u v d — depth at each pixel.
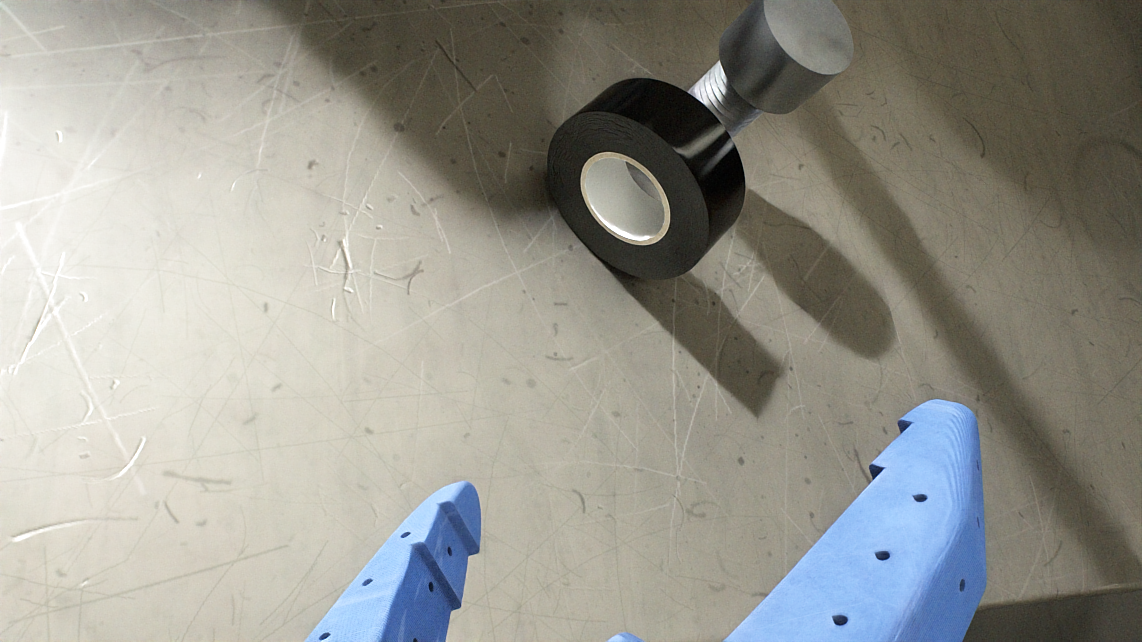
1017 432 0.325
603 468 0.244
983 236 0.357
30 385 0.189
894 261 0.328
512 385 0.240
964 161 0.369
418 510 0.148
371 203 0.240
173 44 0.230
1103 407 0.353
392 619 0.127
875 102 0.356
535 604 0.222
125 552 0.187
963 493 0.108
